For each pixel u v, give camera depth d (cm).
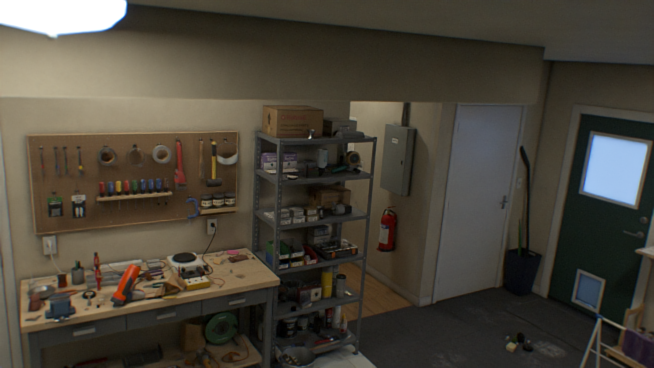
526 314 504.7
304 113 350.1
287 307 381.6
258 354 373.3
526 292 548.8
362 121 569.2
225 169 363.6
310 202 403.3
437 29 176.5
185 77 166.1
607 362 430.3
